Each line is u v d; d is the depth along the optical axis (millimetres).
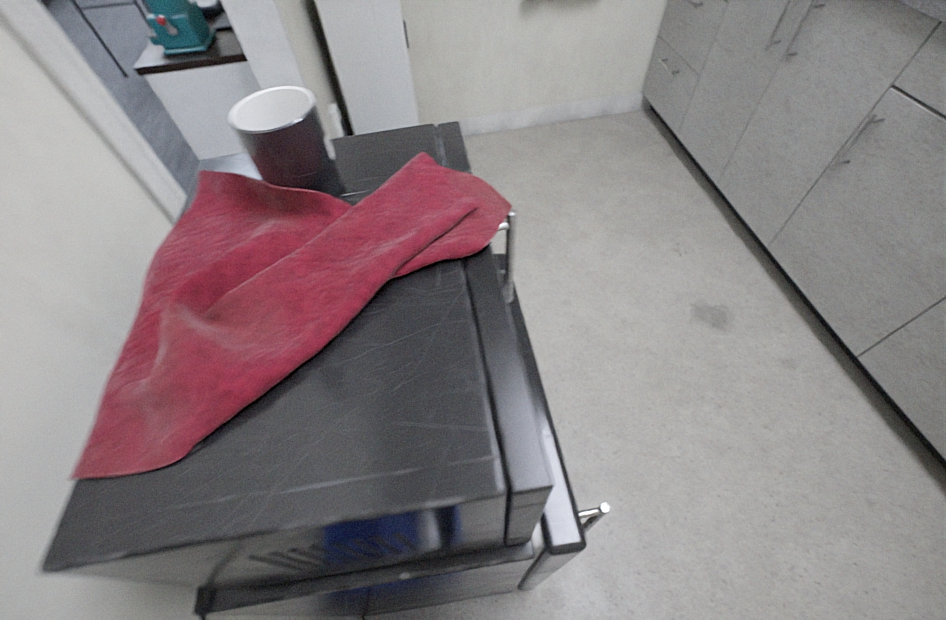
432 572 472
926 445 1281
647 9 2065
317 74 1716
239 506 278
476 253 396
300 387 327
